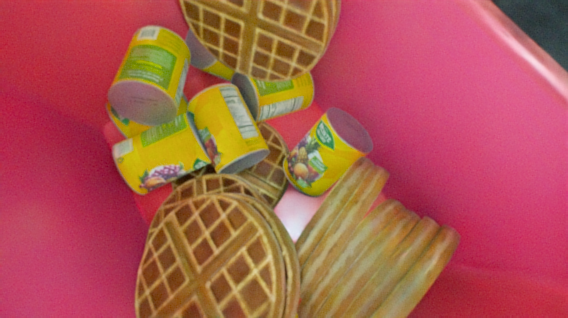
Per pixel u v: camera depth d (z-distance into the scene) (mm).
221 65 413
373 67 318
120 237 362
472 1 196
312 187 394
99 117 470
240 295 260
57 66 364
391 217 294
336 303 272
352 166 306
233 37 346
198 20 343
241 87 412
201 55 412
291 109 439
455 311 310
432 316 325
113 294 295
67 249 276
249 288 259
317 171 377
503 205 263
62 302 239
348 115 403
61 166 340
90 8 328
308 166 380
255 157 393
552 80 180
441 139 285
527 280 279
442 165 304
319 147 364
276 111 419
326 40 312
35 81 366
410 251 270
